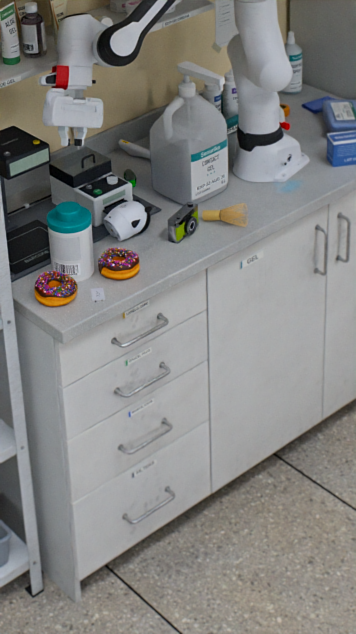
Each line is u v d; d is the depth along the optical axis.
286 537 3.263
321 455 3.542
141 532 3.161
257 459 3.396
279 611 3.040
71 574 3.081
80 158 3.246
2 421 3.013
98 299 2.809
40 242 3.049
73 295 2.795
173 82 3.591
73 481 2.926
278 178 3.246
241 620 3.024
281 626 2.998
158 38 3.496
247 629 2.998
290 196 3.174
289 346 3.322
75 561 3.042
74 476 2.923
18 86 3.226
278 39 3.094
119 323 2.853
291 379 3.378
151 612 3.069
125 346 2.834
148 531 3.179
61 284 2.828
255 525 3.312
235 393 3.232
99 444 2.944
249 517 3.341
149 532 3.183
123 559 3.238
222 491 3.441
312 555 3.198
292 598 3.074
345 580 3.113
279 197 3.174
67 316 2.757
